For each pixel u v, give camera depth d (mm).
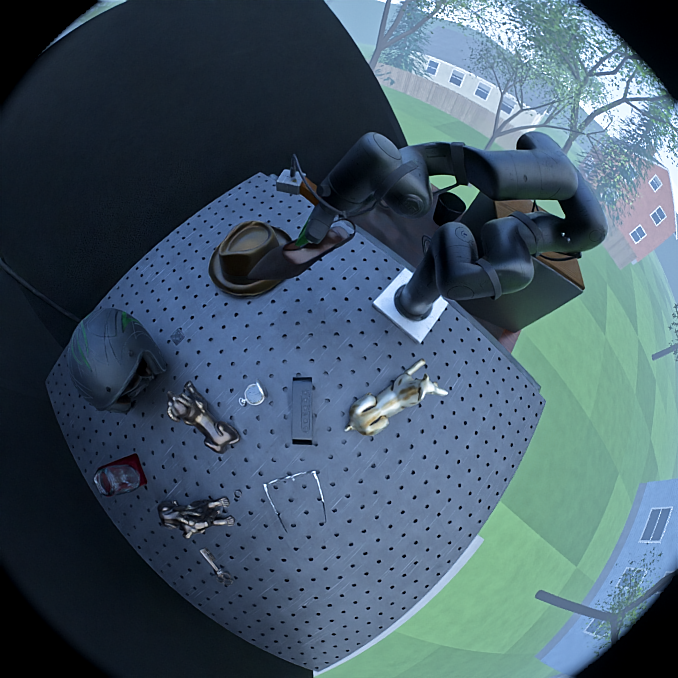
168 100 860
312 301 727
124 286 679
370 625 411
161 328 649
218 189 1311
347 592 458
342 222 843
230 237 652
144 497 480
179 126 995
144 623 231
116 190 914
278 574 463
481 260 402
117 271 1072
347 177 330
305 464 579
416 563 504
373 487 575
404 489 578
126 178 927
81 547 293
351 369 673
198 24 594
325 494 558
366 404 588
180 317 668
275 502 537
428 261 539
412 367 676
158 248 741
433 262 533
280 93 1269
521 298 1400
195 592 394
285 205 848
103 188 852
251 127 1272
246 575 449
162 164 1037
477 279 405
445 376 693
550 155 218
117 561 388
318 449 595
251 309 700
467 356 722
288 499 544
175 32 542
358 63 1477
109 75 462
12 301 513
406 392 580
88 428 507
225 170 1292
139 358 453
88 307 994
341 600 446
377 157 287
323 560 492
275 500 539
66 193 687
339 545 512
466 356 722
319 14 1010
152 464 519
